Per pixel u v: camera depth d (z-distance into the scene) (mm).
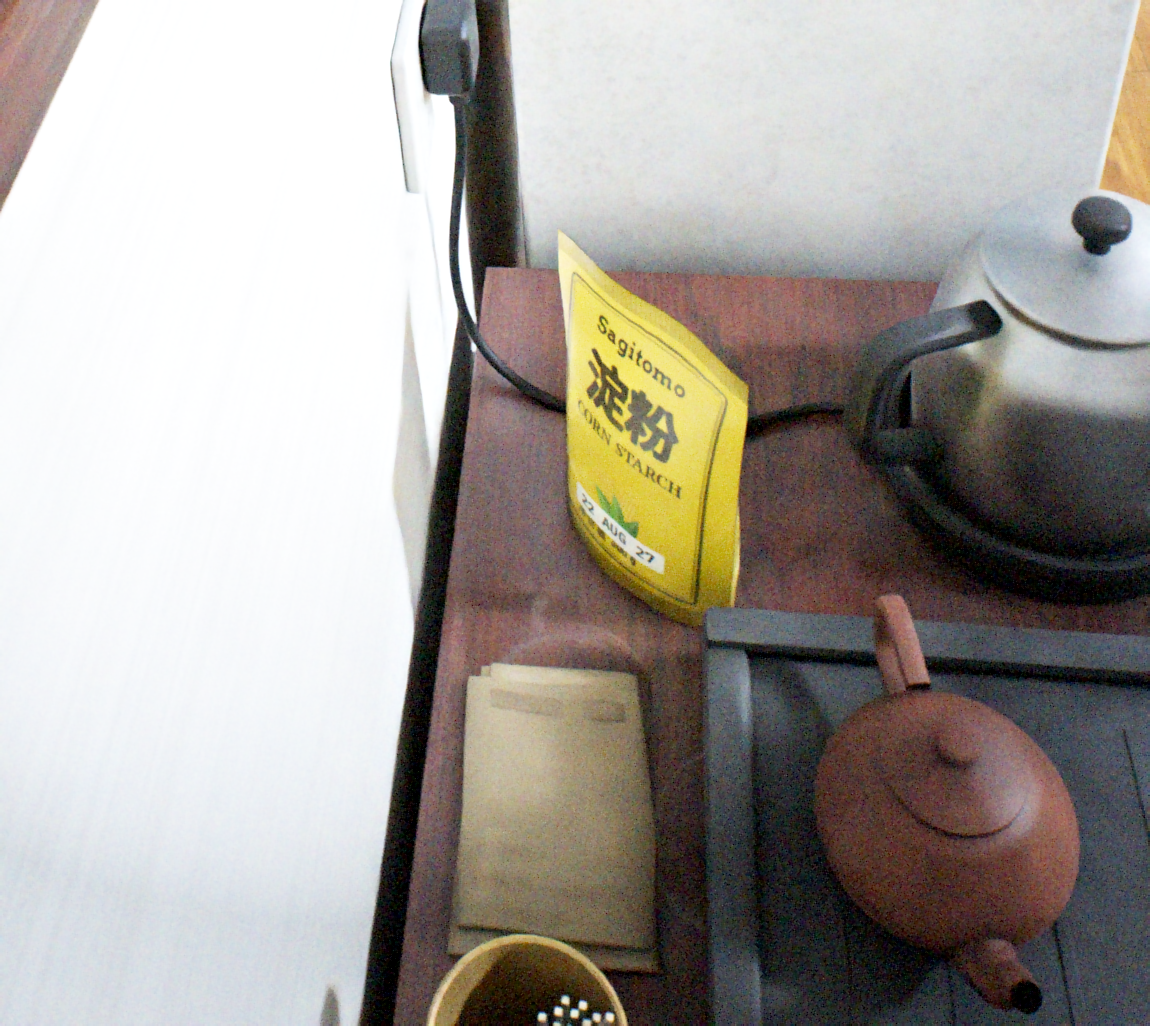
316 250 572
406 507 771
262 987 497
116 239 364
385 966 716
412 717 791
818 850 649
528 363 907
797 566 787
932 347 717
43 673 322
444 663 766
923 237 942
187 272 418
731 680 699
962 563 779
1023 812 587
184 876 416
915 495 787
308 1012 562
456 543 818
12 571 306
